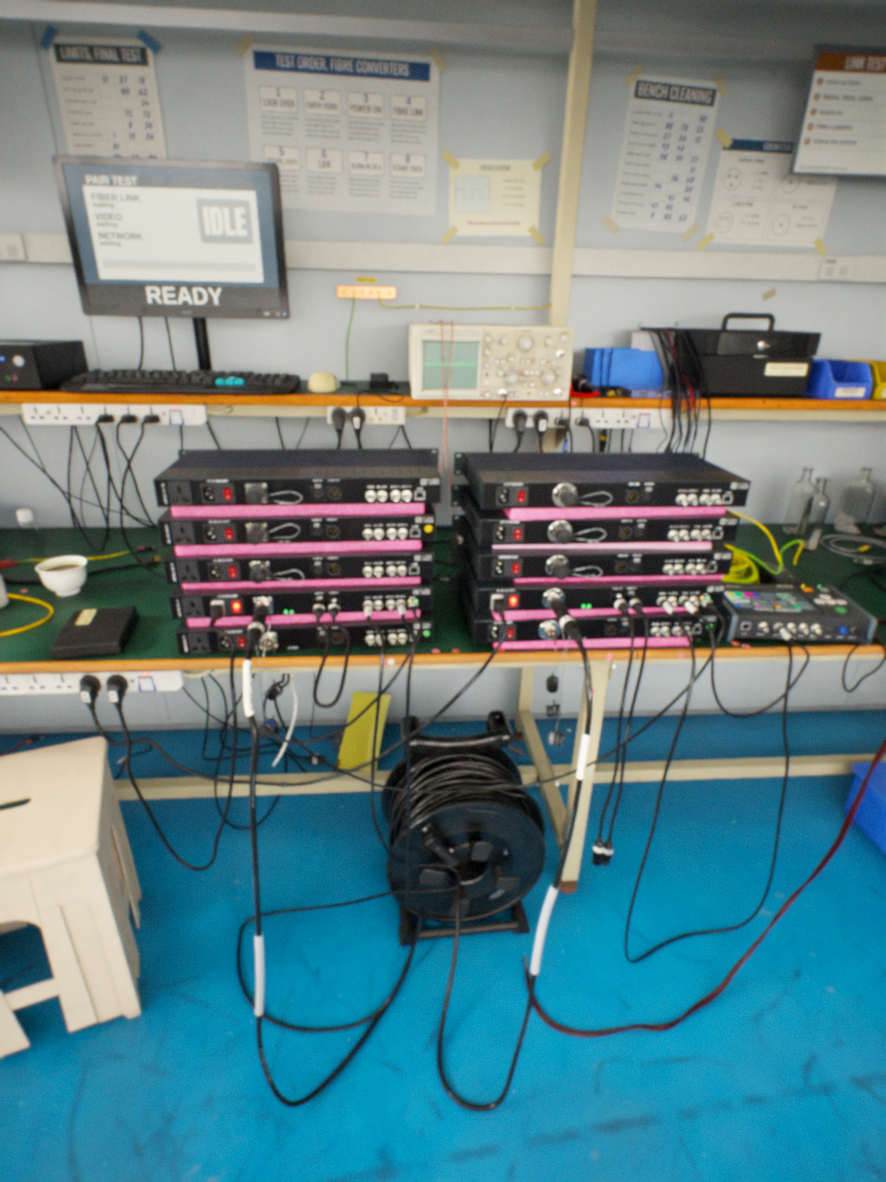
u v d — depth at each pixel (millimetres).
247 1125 1047
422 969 1301
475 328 1206
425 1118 1061
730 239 1545
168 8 1212
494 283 1550
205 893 1460
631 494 1021
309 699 2016
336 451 1157
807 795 1795
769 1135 1047
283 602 1062
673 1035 1190
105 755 1229
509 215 1490
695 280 1580
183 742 1963
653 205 1503
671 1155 1020
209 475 974
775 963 1326
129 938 1218
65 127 1360
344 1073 1121
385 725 2062
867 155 1395
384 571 1057
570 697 2086
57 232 1440
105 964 1136
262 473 992
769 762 1742
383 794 1453
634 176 1475
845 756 1772
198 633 1060
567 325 1602
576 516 1022
